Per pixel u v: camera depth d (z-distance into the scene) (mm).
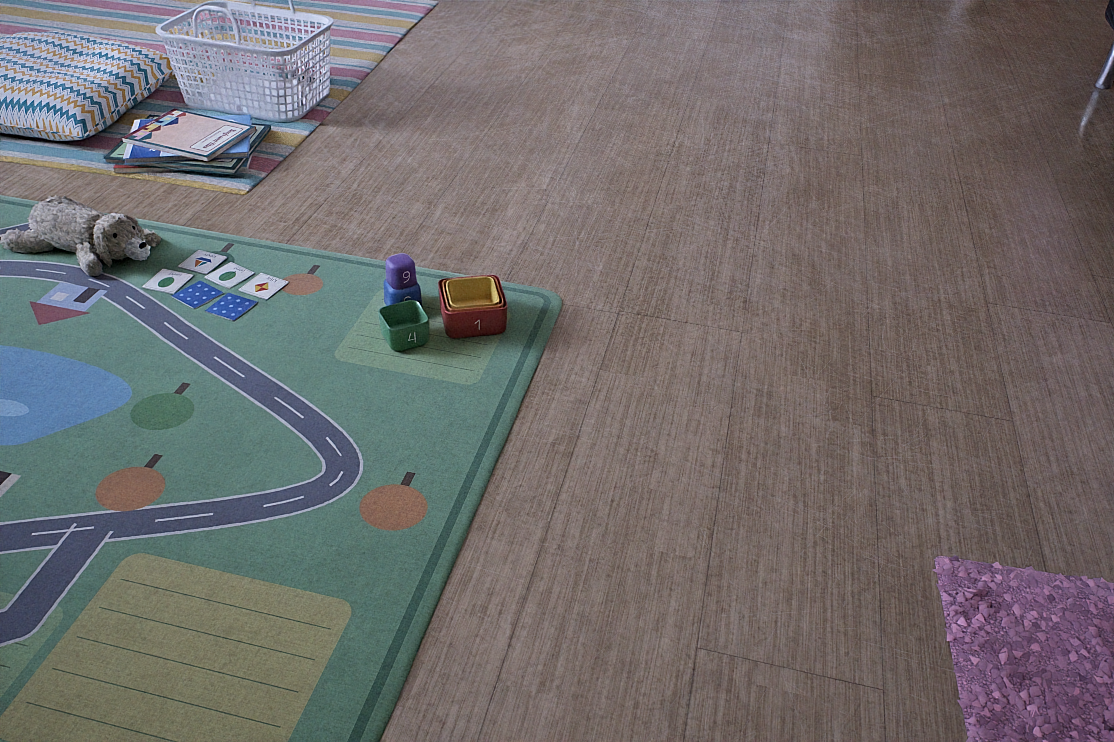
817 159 1917
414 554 1058
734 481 1178
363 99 2048
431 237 1607
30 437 1176
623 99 2114
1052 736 914
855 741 908
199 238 1562
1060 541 1124
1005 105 2190
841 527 1126
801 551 1093
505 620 999
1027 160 1960
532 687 938
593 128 1985
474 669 951
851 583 1060
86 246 1467
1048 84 2309
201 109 1952
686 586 1046
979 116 2132
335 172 1776
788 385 1334
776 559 1082
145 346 1330
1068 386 1363
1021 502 1173
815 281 1553
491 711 915
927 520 1141
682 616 1014
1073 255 1660
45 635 954
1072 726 927
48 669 924
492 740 891
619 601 1025
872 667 974
